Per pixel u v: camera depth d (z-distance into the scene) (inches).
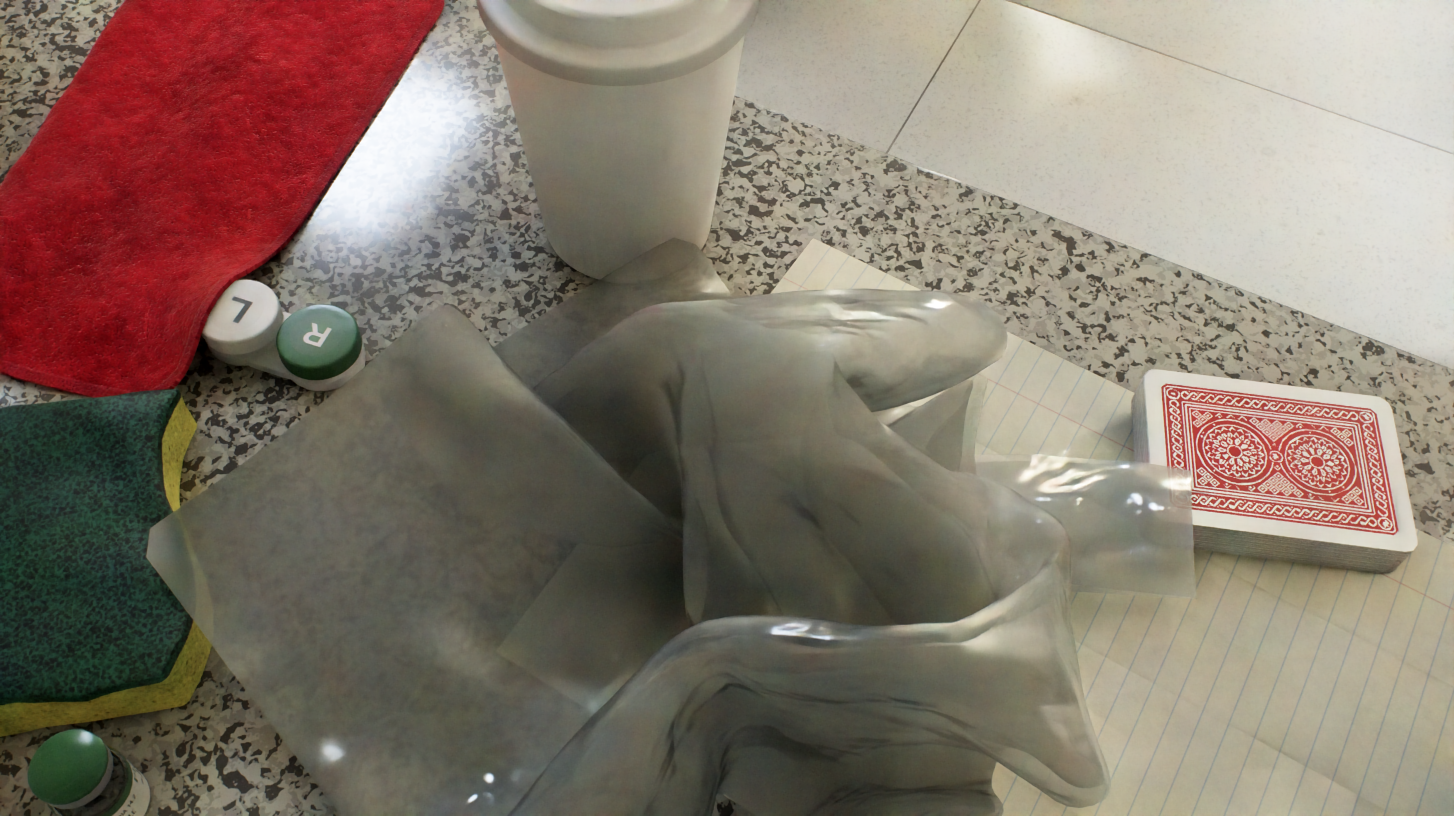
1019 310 20.11
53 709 15.41
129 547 16.18
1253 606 17.39
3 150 21.24
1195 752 16.23
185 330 18.57
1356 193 64.29
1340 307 60.15
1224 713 16.53
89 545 16.23
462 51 22.96
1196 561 17.74
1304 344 19.94
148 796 15.27
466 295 19.89
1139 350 19.76
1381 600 17.51
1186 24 71.03
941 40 69.58
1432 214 63.67
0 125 21.55
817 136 22.08
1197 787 15.98
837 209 21.16
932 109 66.57
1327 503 17.59
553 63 16.02
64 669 15.26
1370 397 18.61
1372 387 19.52
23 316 19.08
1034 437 18.79
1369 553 17.36
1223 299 20.38
